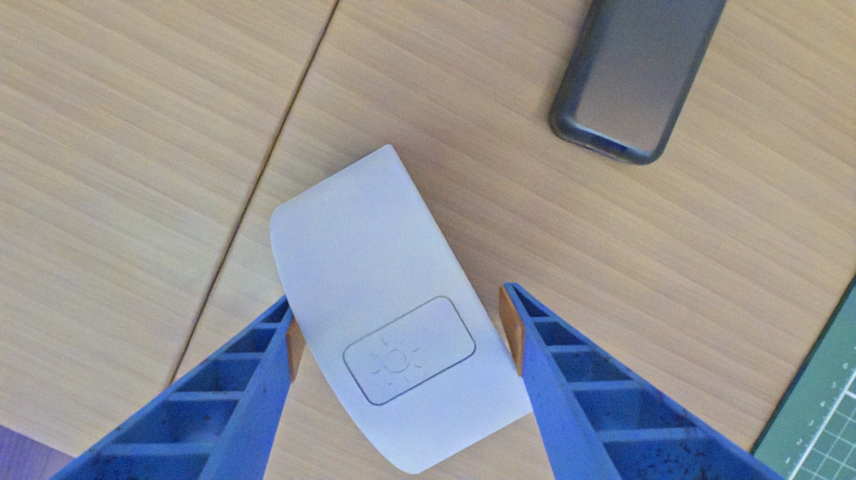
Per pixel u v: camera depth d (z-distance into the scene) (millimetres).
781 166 219
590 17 200
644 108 196
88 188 208
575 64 198
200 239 212
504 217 217
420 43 207
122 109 205
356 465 227
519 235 218
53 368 216
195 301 215
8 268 210
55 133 205
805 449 232
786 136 218
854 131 219
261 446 95
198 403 90
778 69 214
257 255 214
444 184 214
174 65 204
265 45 205
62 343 215
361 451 226
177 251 213
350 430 225
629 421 95
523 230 218
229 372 105
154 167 208
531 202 216
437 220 216
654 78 195
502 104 211
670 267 222
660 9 191
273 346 109
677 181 218
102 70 203
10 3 198
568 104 197
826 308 228
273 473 226
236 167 210
